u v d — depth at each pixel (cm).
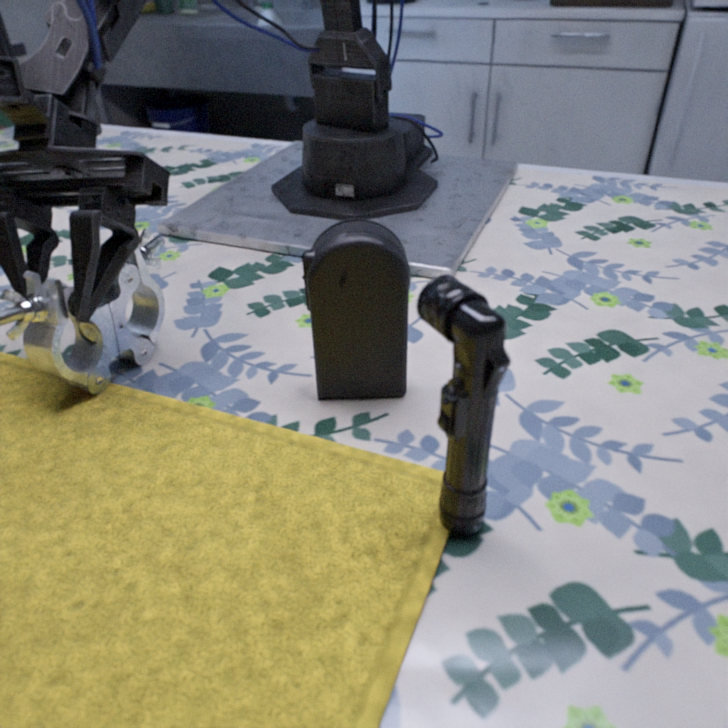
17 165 44.8
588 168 208.9
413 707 28.8
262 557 35.4
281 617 32.3
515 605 32.9
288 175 84.2
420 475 40.3
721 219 73.6
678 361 50.5
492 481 40.2
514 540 36.4
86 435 44.5
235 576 34.4
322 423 45.4
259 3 257.6
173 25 225.8
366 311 42.8
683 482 39.7
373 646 30.8
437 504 38.3
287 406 47.1
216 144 105.4
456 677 29.9
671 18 177.5
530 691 29.2
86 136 44.7
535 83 200.6
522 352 52.1
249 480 40.4
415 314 57.7
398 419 45.5
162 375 50.9
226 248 70.9
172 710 28.6
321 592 33.4
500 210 77.8
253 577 34.3
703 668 29.9
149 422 45.4
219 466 41.5
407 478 40.1
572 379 48.9
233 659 30.5
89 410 46.8
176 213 76.4
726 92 173.2
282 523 37.4
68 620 32.5
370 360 45.2
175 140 108.2
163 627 32.0
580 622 32.0
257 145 104.3
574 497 38.9
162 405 47.0
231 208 77.2
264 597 33.3
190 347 54.2
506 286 61.6
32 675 30.1
